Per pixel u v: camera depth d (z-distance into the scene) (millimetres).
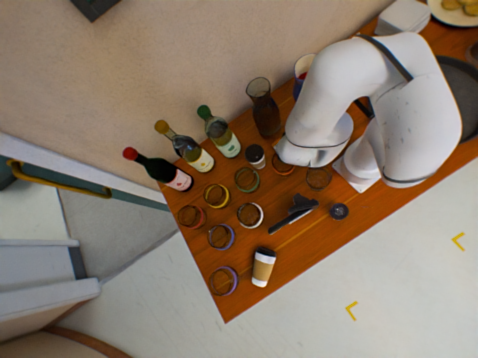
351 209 671
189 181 790
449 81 700
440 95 242
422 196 1386
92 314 1717
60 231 2022
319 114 325
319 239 670
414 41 267
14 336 1518
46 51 419
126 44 481
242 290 684
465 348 1147
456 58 694
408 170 312
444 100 241
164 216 1799
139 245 1782
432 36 760
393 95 266
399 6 750
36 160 568
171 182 709
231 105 820
